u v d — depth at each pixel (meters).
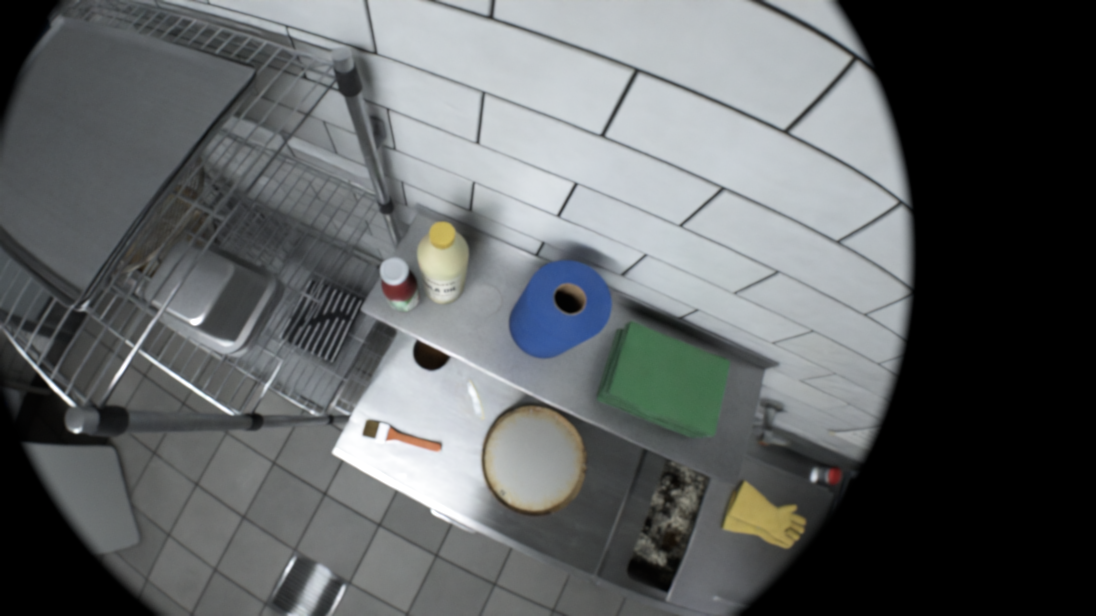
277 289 0.710
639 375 0.681
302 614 1.687
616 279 0.744
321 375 1.144
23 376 1.831
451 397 1.177
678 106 0.376
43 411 1.955
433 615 1.653
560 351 0.681
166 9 0.617
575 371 0.760
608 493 1.074
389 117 0.628
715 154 0.402
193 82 0.468
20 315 1.737
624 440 1.127
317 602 1.668
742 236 0.485
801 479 1.049
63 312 2.003
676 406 0.660
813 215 0.399
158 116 0.449
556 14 0.354
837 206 0.371
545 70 0.415
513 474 1.095
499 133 0.538
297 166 0.874
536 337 0.644
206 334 0.611
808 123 0.318
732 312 0.649
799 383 0.751
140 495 1.822
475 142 0.584
